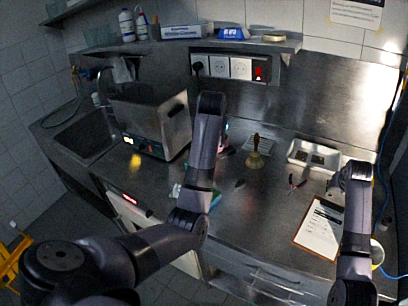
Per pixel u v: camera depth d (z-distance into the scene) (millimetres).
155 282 1326
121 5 1087
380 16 522
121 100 900
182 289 1279
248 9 787
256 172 882
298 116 955
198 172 487
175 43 826
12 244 1520
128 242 294
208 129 493
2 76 1233
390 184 721
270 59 690
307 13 675
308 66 795
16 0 1095
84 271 189
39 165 1750
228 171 902
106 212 1620
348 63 692
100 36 1339
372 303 258
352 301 272
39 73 1524
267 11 753
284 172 864
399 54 557
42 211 1852
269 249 603
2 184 1424
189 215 464
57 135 1337
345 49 675
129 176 925
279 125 1051
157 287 1295
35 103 1574
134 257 277
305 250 579
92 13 1240
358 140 839
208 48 818
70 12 1164
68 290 150
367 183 416
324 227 627
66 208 1912
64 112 1659
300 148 974
